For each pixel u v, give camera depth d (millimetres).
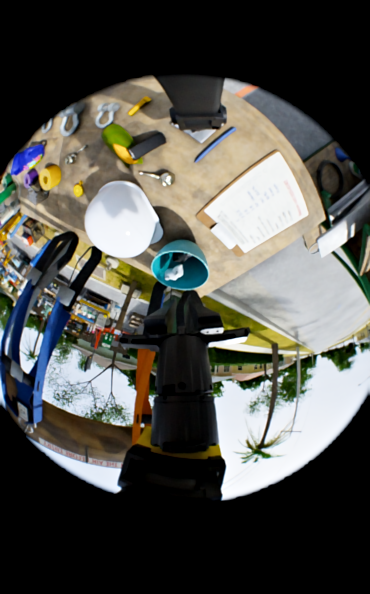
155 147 153
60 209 287
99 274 1983
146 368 310
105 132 86
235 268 480
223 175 214
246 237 349
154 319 141
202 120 60
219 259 456
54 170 128
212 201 278
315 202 164
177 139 148
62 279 2788
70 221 346
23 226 638
